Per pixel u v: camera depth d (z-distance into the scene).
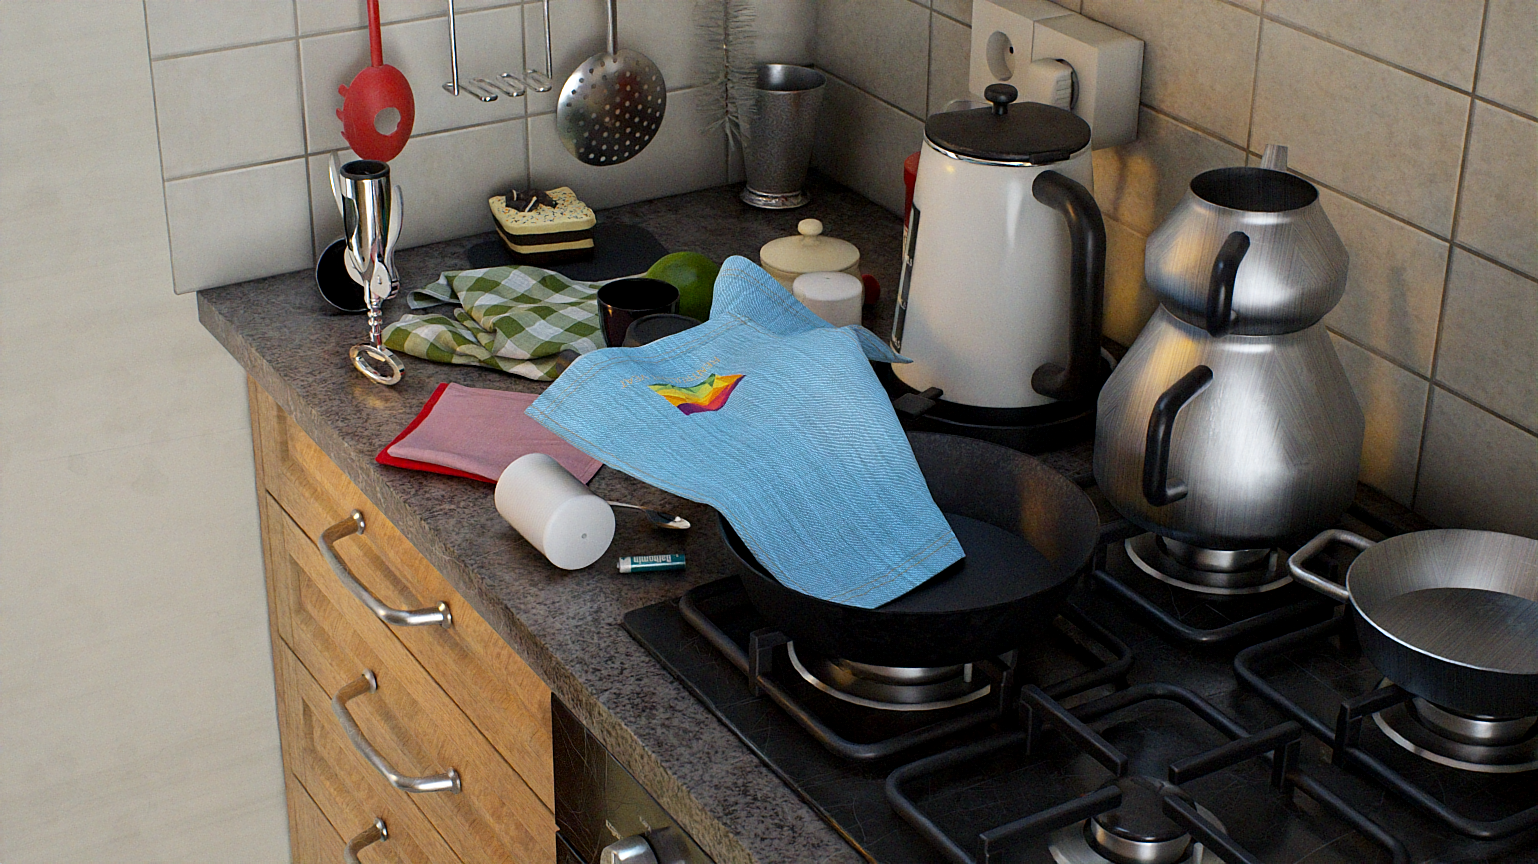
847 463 1.529
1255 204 1.565
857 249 1.917
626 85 2.055
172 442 2.053
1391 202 1.629
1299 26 1.667
